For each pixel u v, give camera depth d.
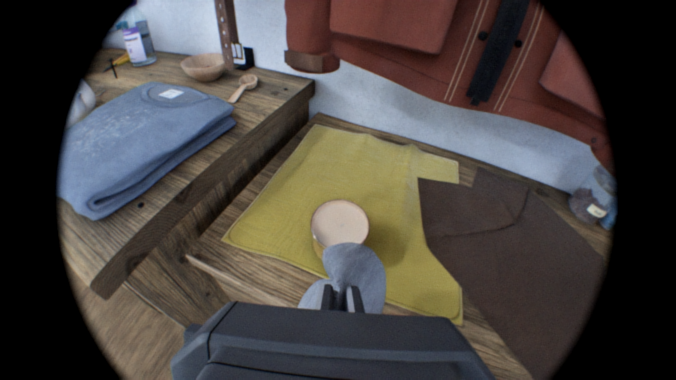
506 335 0.291
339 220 0.333
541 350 0.276
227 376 0.062
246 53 0.594
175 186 0.313
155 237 0.289
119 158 0.279
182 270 0.377
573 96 0.230
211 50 0.629
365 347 0.076
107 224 0.262
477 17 0.250
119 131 0.305
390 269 0.344
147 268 0.306
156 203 0.291
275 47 0.562
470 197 0.457
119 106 0.362
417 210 0.425
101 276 0.226
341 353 0.074
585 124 0.278
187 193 0.321
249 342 0.075
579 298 0.326
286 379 0.063
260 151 0.489
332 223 0.329
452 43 0.281
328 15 0.320
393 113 0.566
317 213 0.338
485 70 0.279
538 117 0.298
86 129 0.316
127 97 0.384
